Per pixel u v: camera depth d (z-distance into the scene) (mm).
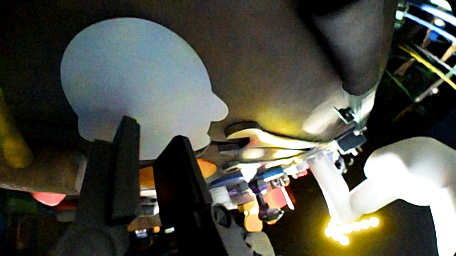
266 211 588
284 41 67
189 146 59
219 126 128
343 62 64
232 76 81
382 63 103
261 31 59
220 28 54
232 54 68
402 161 102
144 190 268
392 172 117
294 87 107
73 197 198
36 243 904
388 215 1386
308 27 60
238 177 360
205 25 51
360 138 357
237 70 78
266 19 54
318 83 111
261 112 128
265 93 105
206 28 52
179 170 50
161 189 55
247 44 64
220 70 75
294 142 227
